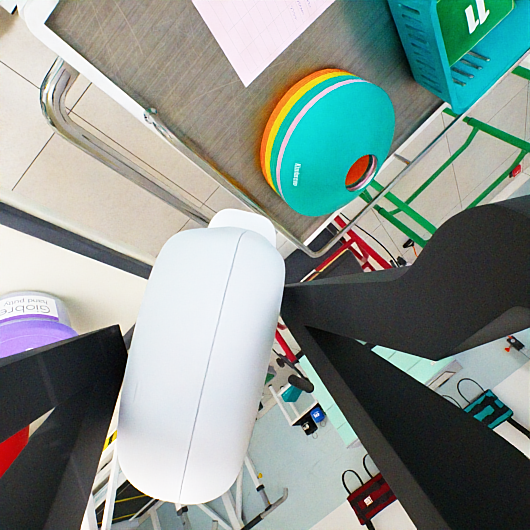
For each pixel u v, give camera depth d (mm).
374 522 2647
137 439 67
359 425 63
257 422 3472
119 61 328
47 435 62
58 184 1184
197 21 338
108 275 311
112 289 324
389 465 55
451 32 427
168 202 465
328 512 2845
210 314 64
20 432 307
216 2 334
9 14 868
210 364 63
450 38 434
